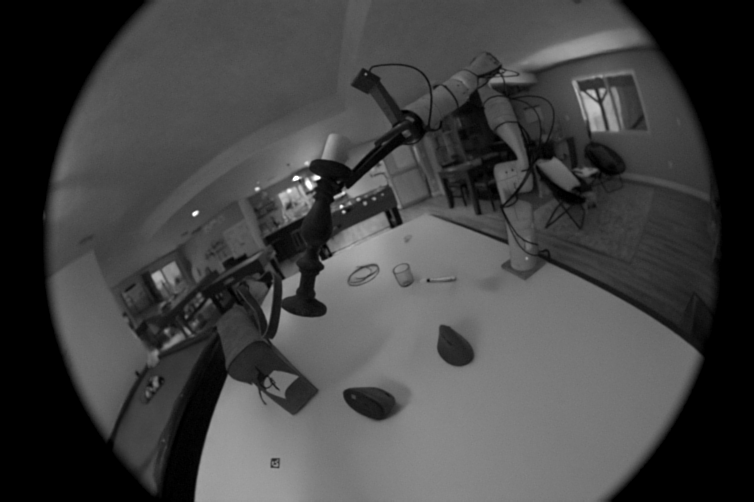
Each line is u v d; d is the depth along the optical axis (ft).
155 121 2.145
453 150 16.760
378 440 0.982
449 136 16.329
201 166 6.323
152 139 2.534
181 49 1.126
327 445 1.002
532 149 1.235
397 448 0.893
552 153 8.864
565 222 6.050
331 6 2.146
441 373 1.335
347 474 0.763
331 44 3.591
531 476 0.387
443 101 1.201
